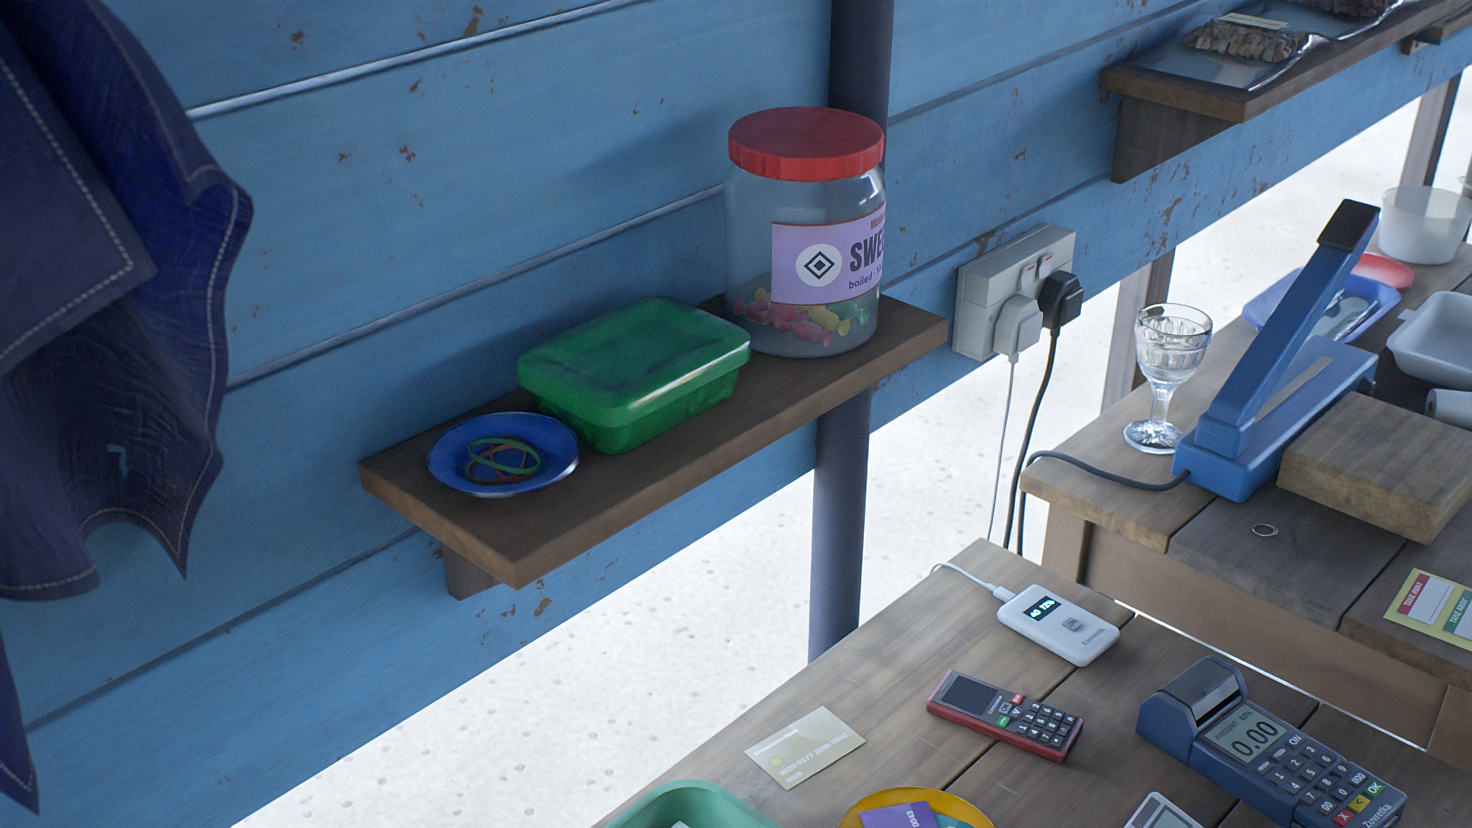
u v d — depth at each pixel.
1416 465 1.357
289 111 0.741
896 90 1.131
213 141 0.716
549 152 0.884
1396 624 1.221
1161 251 1.619
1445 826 1.078
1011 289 1.311
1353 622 1.228
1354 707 1.310
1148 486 1.393
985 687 1.191
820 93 1.061
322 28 0.737
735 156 0.922
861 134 0.930
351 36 0.752
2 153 0.571
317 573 0.865
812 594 1.310
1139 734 1.161
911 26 1.115
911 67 1.135
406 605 0.932
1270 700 1.198
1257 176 1.752
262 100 0.732
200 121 0.708
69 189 0.586
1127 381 1.770
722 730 1.167
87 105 0.593
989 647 1.257
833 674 1.226
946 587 1.330
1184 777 1.122
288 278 0.777
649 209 0.969
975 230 1.296
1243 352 1.644
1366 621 1.225
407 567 0.921
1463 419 1.477
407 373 0.861
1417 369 1.578
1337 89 1.848
